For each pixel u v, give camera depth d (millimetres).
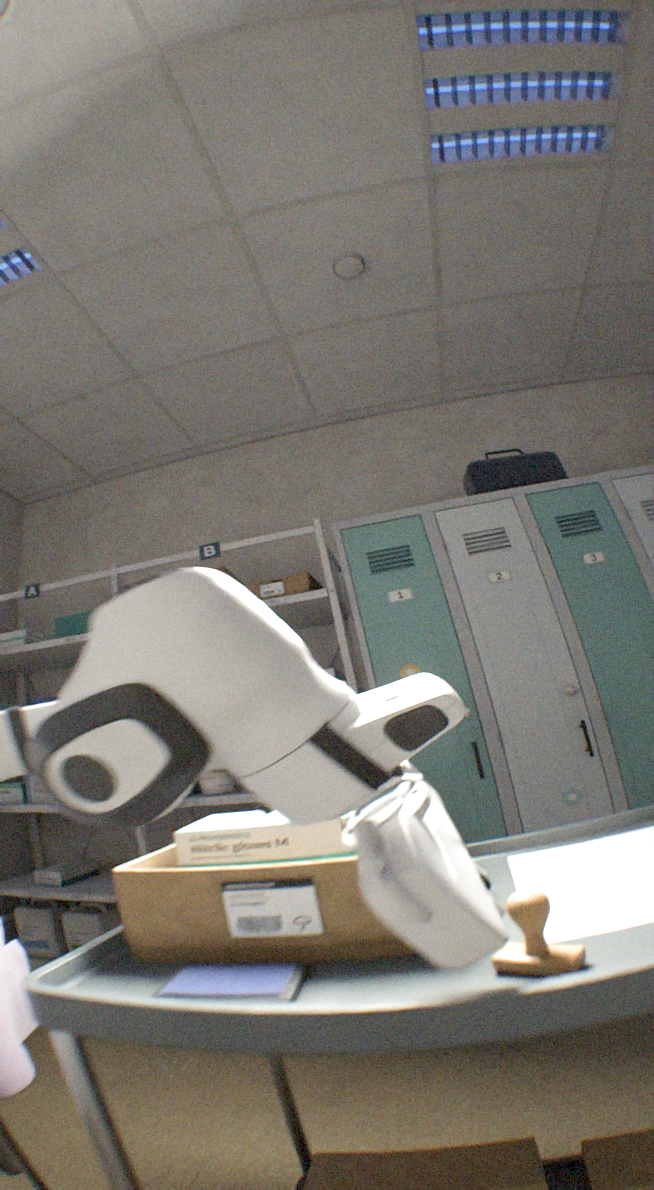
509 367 2147
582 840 590
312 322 1757
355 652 1982
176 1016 248
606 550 1476
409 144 1061
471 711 1385
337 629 1640
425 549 1587
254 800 1487
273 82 836
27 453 2211
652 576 1419
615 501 1526
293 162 1092
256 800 1486
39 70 672
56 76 701
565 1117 554
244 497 2377
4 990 426
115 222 1188
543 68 803
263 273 1494
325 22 679
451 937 191
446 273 1579
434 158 1137
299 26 684
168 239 1289
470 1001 228
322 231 1353
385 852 222
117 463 2453
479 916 194
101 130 885
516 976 275
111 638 255
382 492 2253
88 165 980
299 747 248
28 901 1616
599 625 1402
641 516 1492
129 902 394
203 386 2020
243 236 1329
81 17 566
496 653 1433
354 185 1192
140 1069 878
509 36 716
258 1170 504
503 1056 824
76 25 583
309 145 1042
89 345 1662
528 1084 692
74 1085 239
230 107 893
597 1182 269
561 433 2202
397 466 2288
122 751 234
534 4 616
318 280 1558
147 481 2530
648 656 1341
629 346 2034
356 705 277
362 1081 807
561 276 1610
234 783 1626
